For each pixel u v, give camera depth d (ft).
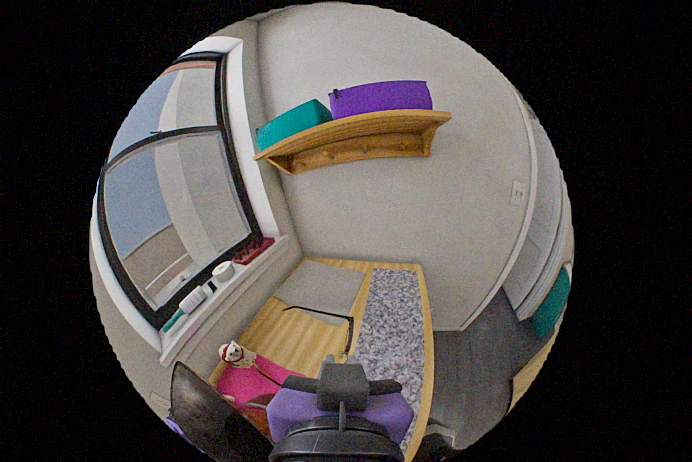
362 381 0.184
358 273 2.036
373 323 1.285
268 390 0.745
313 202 2.110
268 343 1.220
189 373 0.204
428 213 1.535
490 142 0.615
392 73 0.675
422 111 0.572
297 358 1.060
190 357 0.652
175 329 0.657
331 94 0.729
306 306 1.652
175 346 0.510
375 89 0.599
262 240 2.199
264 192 1.822
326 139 1.271
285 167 1.740
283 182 2.088
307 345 1.184
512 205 0.787
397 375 0.758
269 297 1.969
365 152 1.359
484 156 0.774
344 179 1.737
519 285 1.629
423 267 1.988
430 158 1.165
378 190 1.654
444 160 1.095
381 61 0.588
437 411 0.922
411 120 0.727
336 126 0.898
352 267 2.187
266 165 1.743
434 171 1.227
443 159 1.095
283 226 2.264
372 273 1.969
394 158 1.350
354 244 2.268
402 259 2.071
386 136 1.193
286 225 2.336
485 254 1.358
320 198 2.029
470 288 1.760
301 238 2.642
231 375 0.815
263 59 0.700
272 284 2.045
